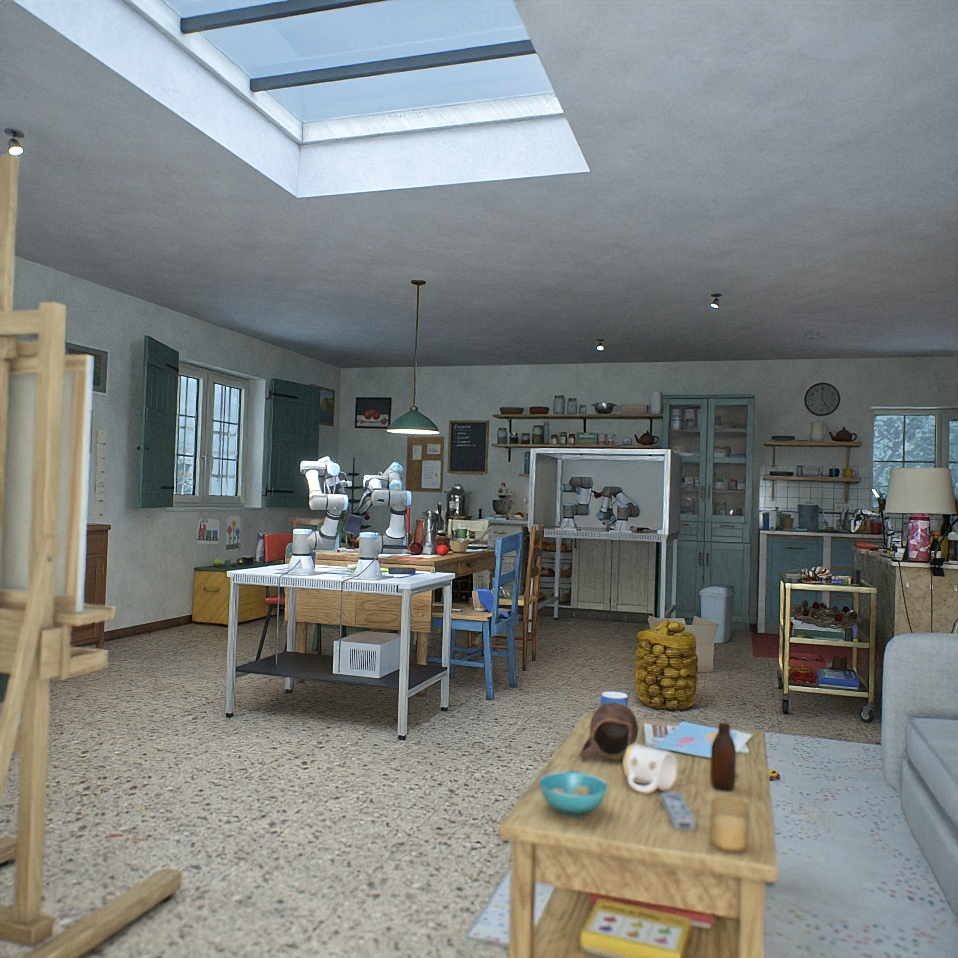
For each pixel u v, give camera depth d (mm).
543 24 2421
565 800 1739
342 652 3982
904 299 5424
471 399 8688
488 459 8612
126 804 2853
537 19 2397
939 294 5272
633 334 6824
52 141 3355
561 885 1713
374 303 6013
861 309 5730
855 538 6996
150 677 4777
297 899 2225
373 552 3851
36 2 2460
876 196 3663
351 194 3842
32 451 2012
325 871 2395
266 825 2712
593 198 3796
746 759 2220
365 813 2840
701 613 6673
